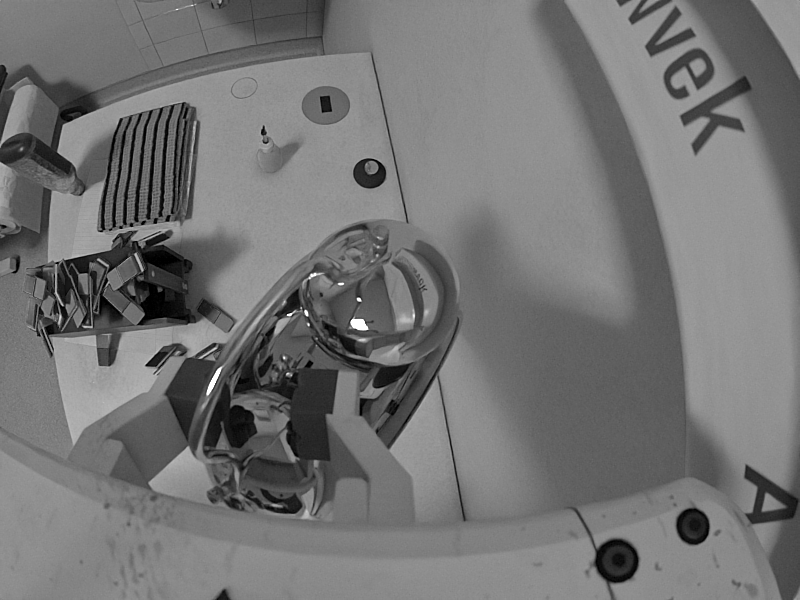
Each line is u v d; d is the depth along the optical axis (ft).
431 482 1.681
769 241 0.168
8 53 1.684
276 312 0.383
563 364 0.783
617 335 0.602
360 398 0.363
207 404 0.201
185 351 1.500
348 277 0.290
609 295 0.610
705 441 0.239
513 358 1.015
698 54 0.177
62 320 0.908
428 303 0.327
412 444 1.685
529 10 0.600
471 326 1.277
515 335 0.985
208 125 1.643
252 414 0.310
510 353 1.028
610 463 0.637
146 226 1.496
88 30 2.363
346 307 0.318
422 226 1.611
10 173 2.018
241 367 0.373
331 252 0.344
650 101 0.247
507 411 1.096
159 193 1.480
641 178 0.483
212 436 0.273
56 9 1.719
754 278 0.187
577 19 0.292
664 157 0.252
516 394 1.024
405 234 0.355
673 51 0.201
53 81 2.734
